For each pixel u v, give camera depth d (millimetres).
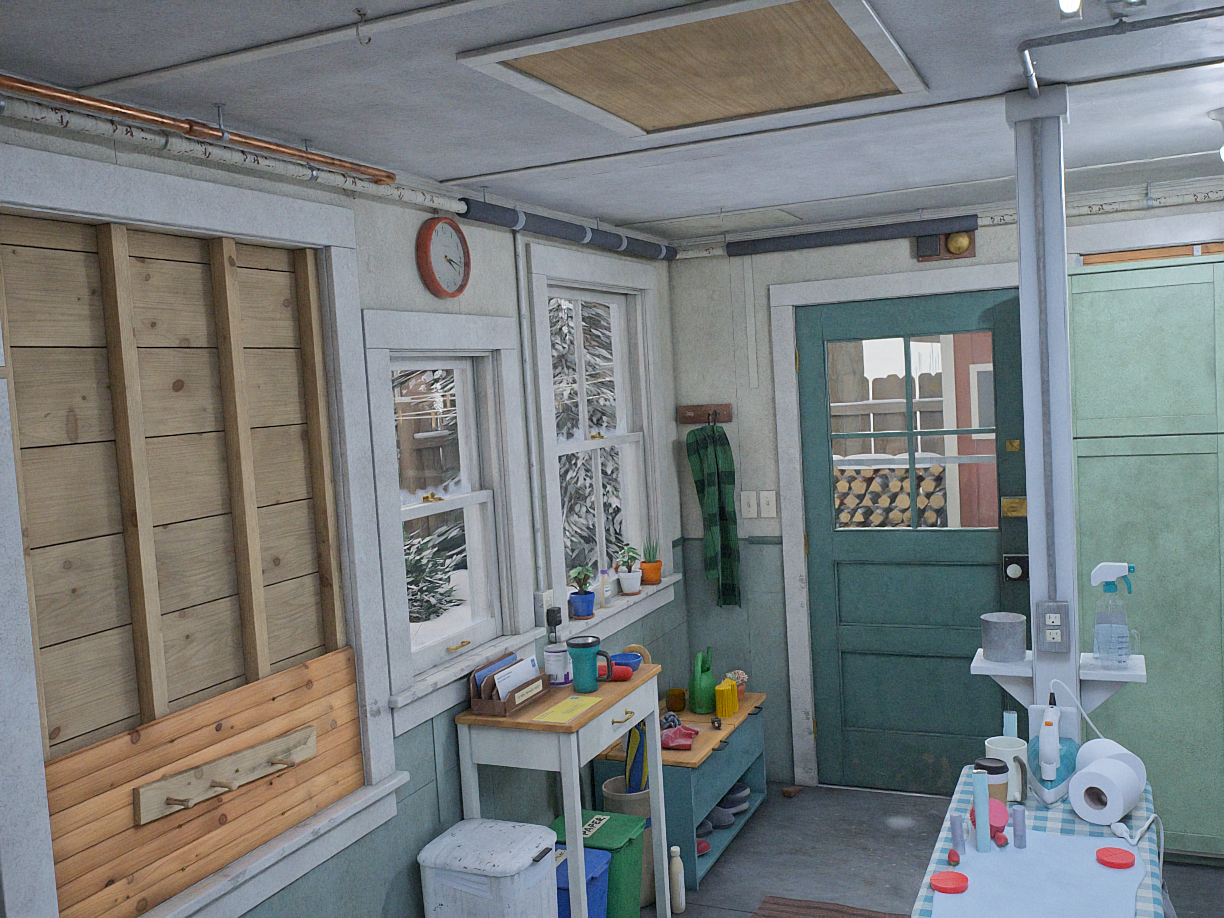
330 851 2649
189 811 2276
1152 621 3770
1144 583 3770
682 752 3921
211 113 2275
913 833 4217
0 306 1940
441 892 2860
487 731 3138
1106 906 1804
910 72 2238
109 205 2109
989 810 2074
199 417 2412
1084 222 4143
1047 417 2513
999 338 4304
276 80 2070
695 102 2409
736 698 4364
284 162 2467
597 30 1856
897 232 4326
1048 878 1911
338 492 2759
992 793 2165
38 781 1938
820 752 4747
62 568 2088
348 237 2770
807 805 4552
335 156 2721
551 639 3721
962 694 4497
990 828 2064
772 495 4727
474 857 2834
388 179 2722
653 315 4611
